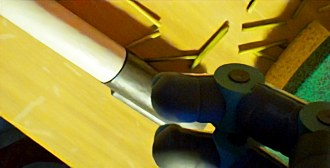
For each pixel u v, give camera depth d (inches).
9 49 14.05
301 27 15.31
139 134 15.29
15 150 49.07
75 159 15.16
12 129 51.94
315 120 7.57
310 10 15.22
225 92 7.96
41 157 47.53
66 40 13.52
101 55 13.78
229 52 15.12
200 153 8.13
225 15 14.82
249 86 7.99
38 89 14.46
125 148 15.33
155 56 14.78
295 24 15.25
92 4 14.13
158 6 14.44
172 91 7.95
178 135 8.17
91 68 13.86
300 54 14.92
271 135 7.75
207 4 14.66
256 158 8.06
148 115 14.81
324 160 7.05
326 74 14.50
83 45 13.64
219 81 8.02
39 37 13.50
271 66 15.42
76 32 13.57
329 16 15.37
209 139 8.20
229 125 8.10
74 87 14.61
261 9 14.96
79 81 14.59
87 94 14.73
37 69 14.32
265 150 8.20
